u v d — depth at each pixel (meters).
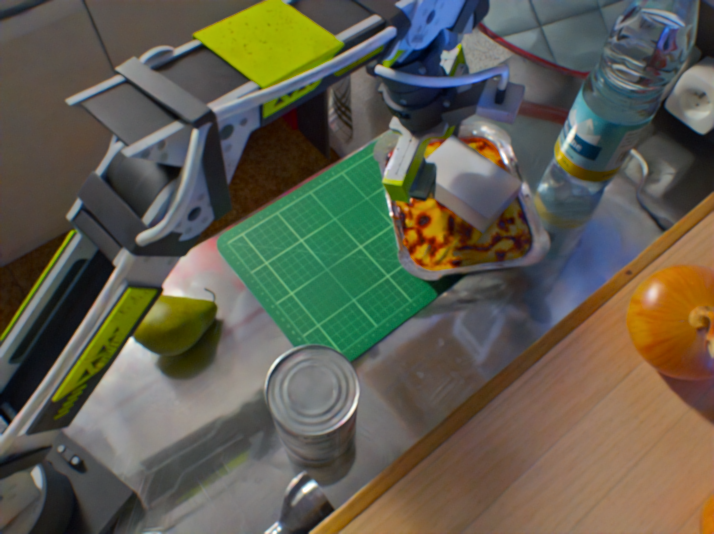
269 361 0.649
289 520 0.527
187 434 0.609
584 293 0.703
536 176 0.785
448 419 0.414
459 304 0.690
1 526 0.478
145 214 0.397
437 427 0.411
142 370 0.640
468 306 0.690
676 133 0.829
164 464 0.594
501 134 0.757
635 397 0.425
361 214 0.743
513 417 0.415
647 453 0.407
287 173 1.899
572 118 0.695
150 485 0.584
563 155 0.731
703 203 0.511
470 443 0.406
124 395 0.626
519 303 0.694
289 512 0.528
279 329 0.668
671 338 0.399
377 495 0.388
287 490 0.543
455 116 0.600
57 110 1.397
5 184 1.448
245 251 0.712
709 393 0.429
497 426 0.412
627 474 0.399
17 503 0.474
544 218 0.753
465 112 0.587
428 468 0.397
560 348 0.442
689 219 0.502
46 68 1.309
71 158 1.518
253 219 0.735
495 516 0.384
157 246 0.399
